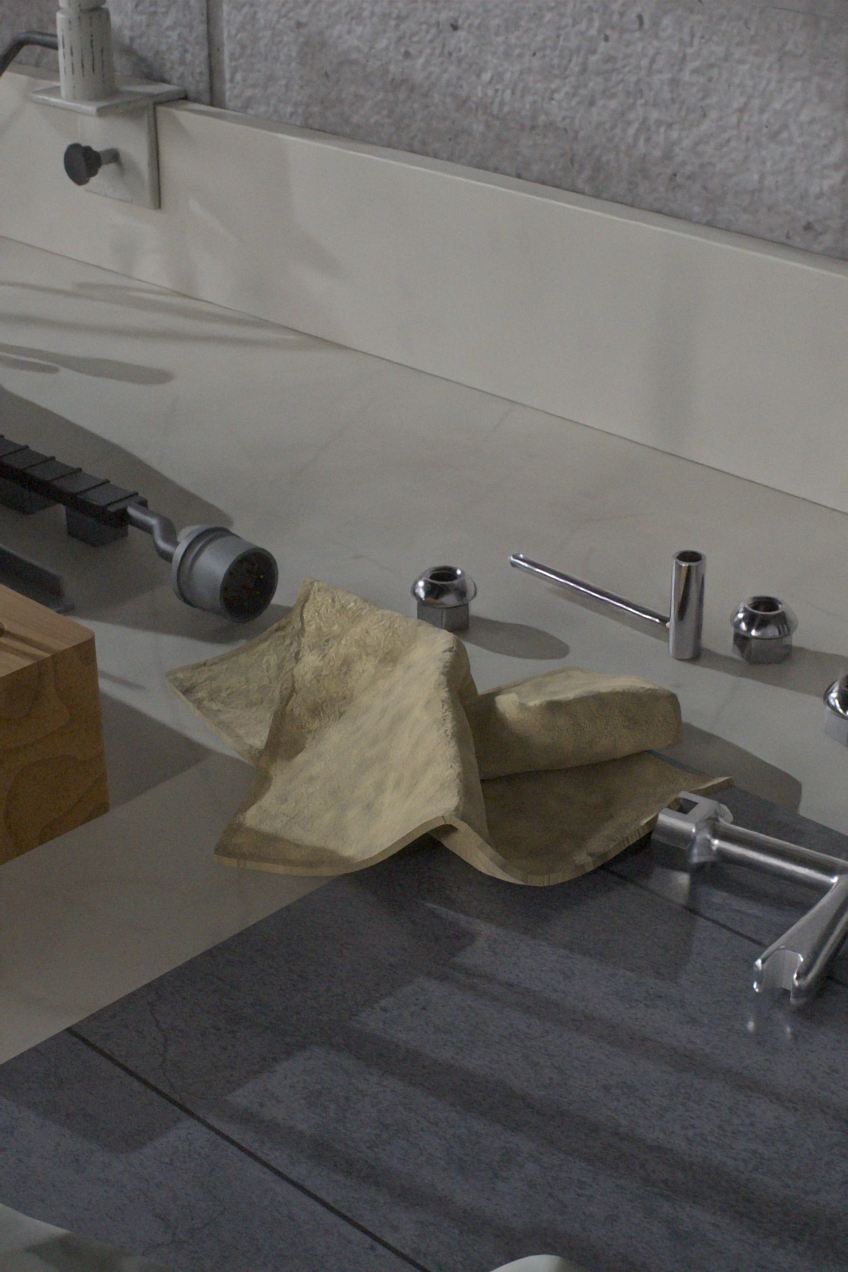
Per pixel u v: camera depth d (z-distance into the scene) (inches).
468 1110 21.61
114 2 44.59
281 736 27.50
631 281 36.28
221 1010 23.09
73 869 25.74
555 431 37.97
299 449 37.29
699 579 29.82
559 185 37.86
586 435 37.81
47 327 43.12
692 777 26.94
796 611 31.73
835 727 28.30
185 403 39.28
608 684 28.08
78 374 40.69
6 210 48.29
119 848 26.15
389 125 40.26
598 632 31.16
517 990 23.40
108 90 43.15
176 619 31.58
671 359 36.26
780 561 33.25
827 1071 22.09
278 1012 23.06
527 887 25.17
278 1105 21.68
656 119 35.86
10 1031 22.93
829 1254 19.67
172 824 26.64
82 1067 22.21
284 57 41.61
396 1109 21.63
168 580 32.74
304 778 26.97
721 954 23.96
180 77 43.93
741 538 34.00
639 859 25.68
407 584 32.58
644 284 36.10
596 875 25.38
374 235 40.24
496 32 37.64
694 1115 21.50
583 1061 22.30
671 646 30.38
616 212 36.24
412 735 26.01
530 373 38.66
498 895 25.03
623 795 26.71
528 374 38.70
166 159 43.72
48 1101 21.71
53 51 46.61
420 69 39.22
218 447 37.40
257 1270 19.56
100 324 43.23
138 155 43.87
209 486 35.90
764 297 34.45
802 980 22.68
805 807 26.91
